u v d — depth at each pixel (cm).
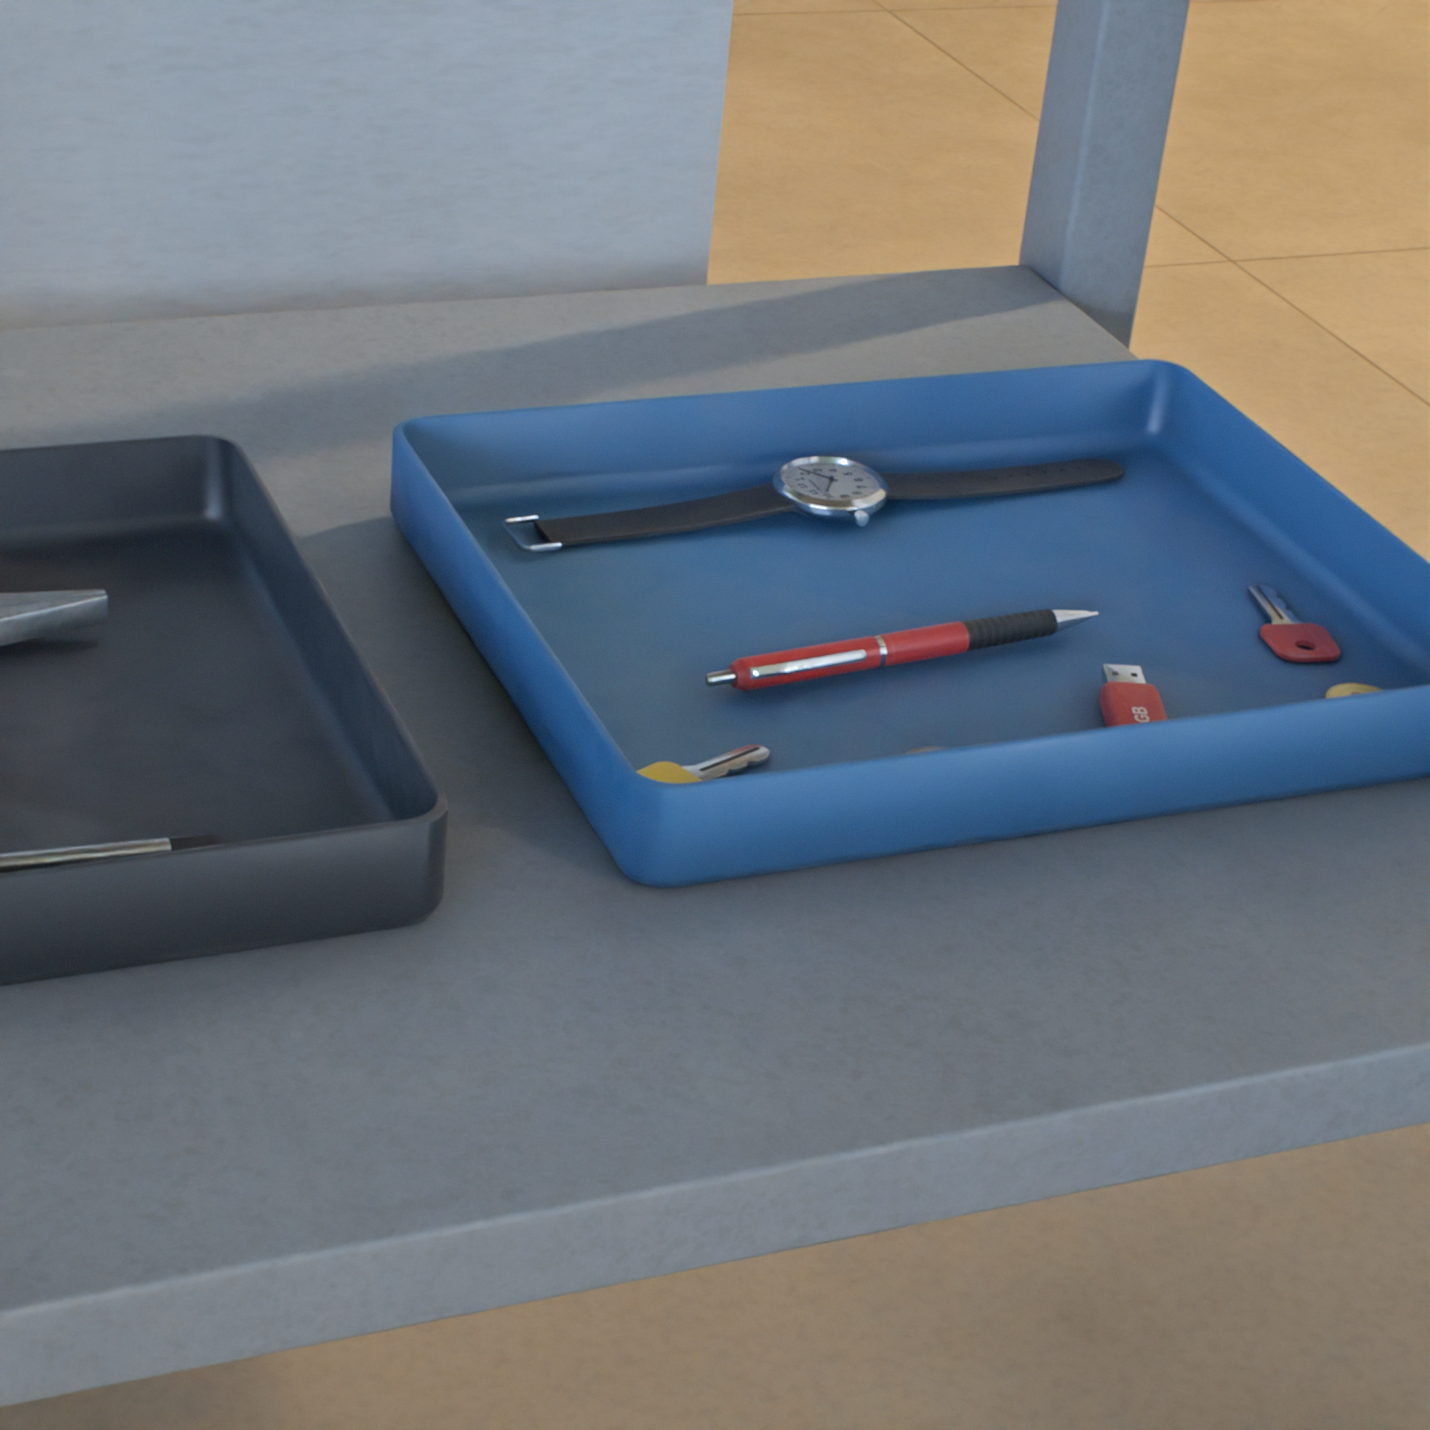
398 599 92.5
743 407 100.6
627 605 92.9
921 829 81.5
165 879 72.7
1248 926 80.7
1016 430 105.5
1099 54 116.4
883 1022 75.2
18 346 106.5
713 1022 74.5
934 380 103.1
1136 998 77.2
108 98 114.7
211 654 87.7
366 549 95.2
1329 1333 111.8
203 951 74.4
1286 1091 75.3
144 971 74.1
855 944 78.1
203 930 73.9
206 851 72.8
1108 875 82.3
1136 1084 73.9
